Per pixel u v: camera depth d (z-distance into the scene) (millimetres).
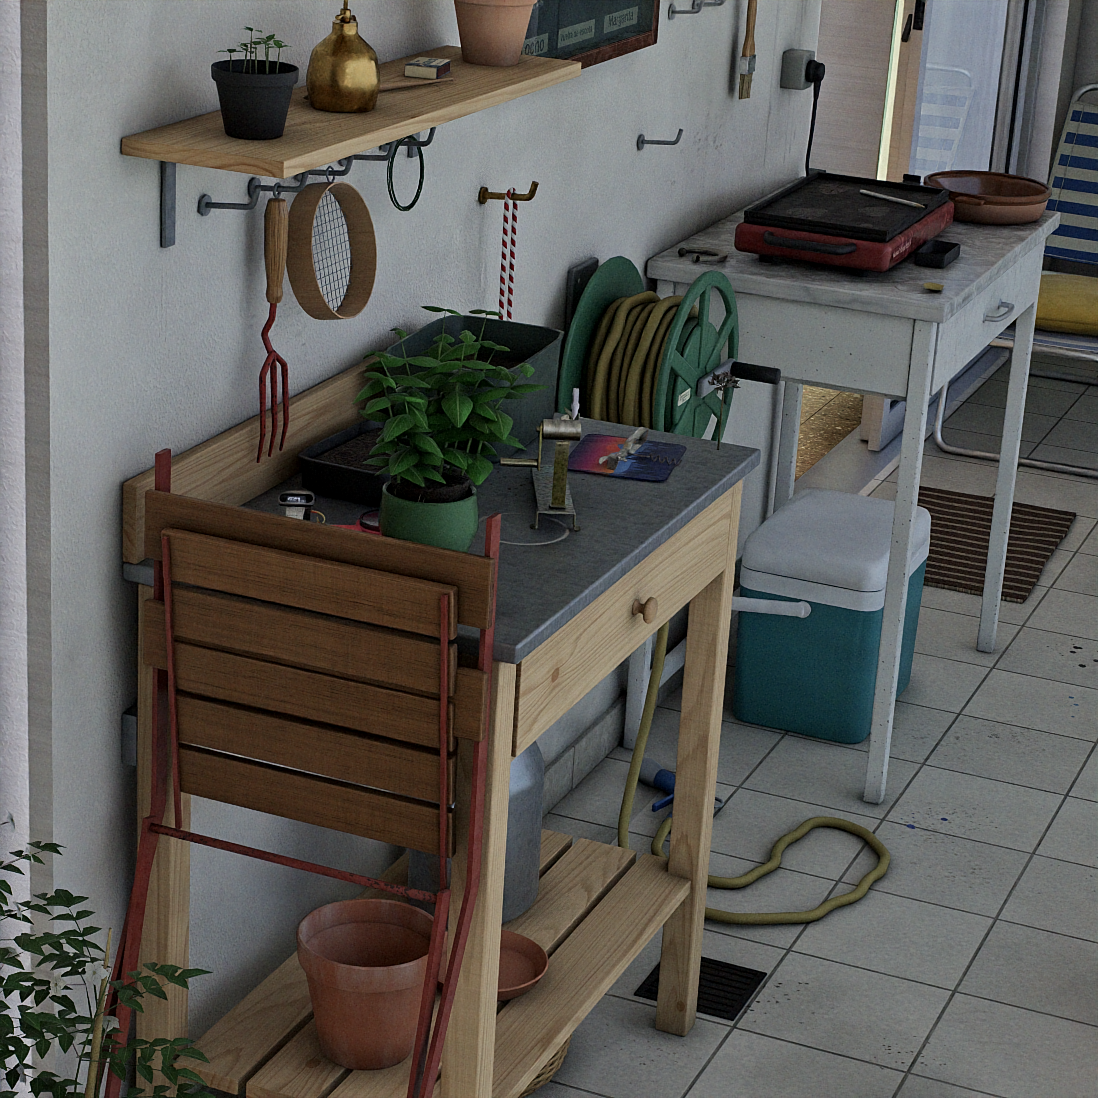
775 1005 3647
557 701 2811
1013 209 4536
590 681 2901
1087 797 4369
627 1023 3576
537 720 2763
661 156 4148
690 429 3881
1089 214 6744
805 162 4712
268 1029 3044
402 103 2901
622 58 3907
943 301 4011
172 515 2700
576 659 2843
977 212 4540
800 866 4062
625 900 3404
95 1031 2252
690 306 3769
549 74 3155
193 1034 3161
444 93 2977
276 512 2963
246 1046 3006
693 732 3405
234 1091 2942
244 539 2674
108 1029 2300
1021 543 5565
